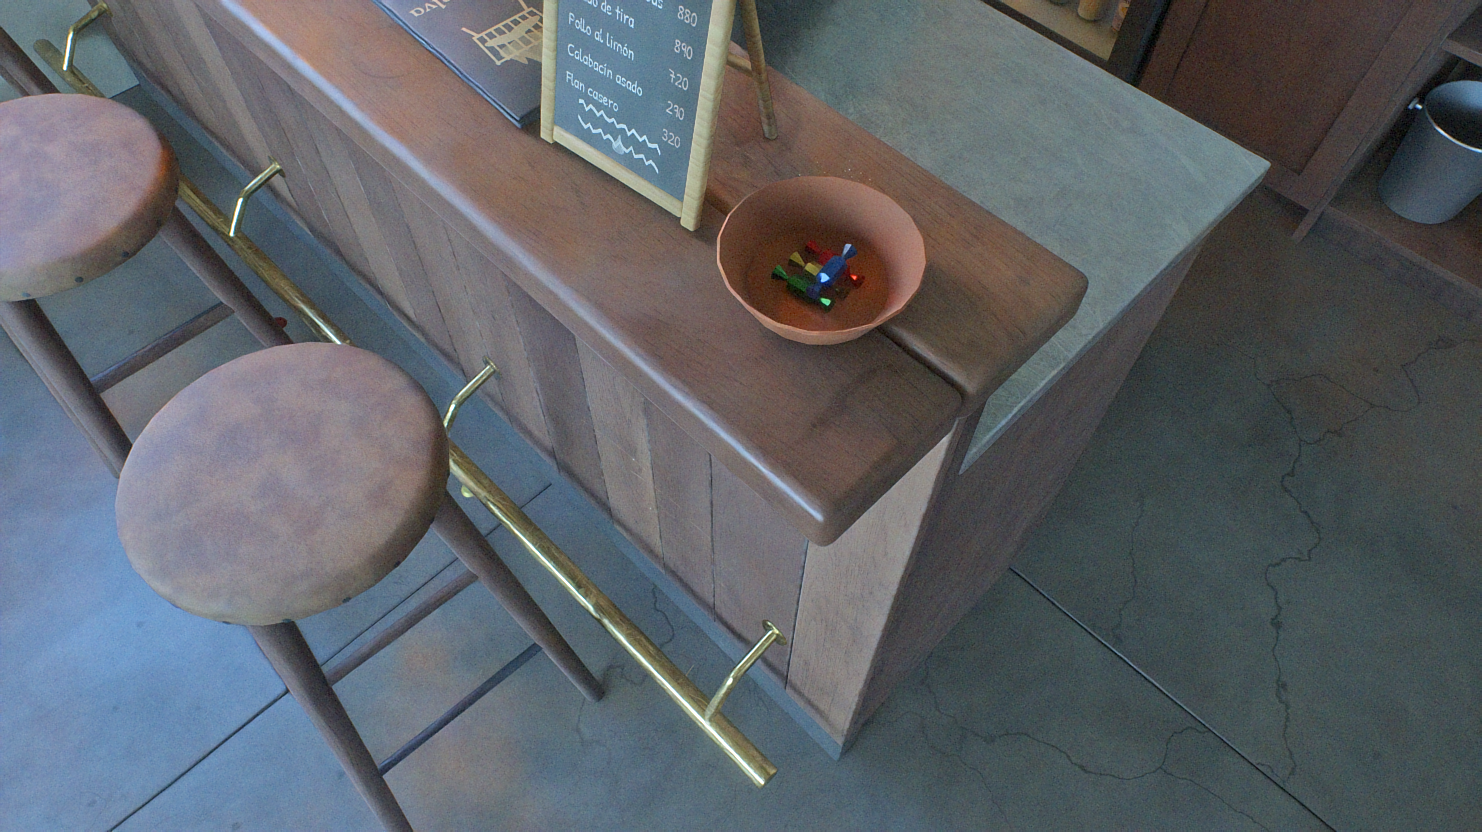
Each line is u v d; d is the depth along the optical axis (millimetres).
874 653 1200
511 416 1780
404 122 841
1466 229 2100
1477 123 2072
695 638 1734
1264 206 2295
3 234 1217
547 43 768
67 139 1303
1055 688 1698
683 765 1622
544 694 1679
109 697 1670
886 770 1622
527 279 778
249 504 1031
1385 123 1966
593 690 1636
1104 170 1077
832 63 1164
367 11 916
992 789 1610
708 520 1340
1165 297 1194
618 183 808
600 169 816
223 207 2248
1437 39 1807
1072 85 1148
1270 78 2044
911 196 805
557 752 1630
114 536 1821
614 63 739
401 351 2047
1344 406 2009
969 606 1735
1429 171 2012
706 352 721
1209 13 2053
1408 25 1806
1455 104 2063
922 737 1651
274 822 1570
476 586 1780
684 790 1601
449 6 902
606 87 757
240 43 1567
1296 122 2061
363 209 1646
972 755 1637
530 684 1688
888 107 1125
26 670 1692
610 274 758
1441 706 1695
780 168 819
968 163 1080
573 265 762
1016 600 1780
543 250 769
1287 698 1696
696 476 1268
